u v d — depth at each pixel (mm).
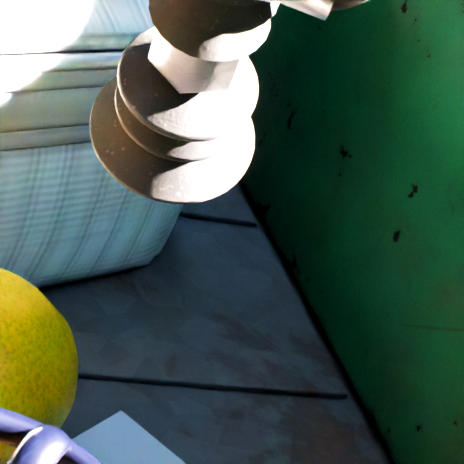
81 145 440
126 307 490
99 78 420
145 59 167
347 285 499
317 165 539
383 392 461
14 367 335
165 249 537
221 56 151
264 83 600
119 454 411
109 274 506
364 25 519
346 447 453
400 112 483
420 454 431
